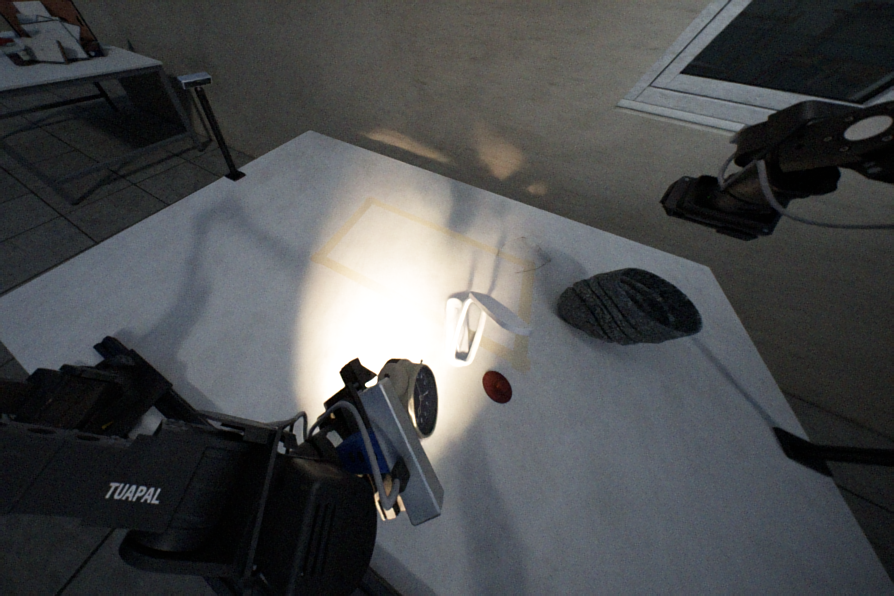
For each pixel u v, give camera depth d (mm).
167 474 163
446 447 478
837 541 431
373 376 333
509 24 857
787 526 439
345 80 1314
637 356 632
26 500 139
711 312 743
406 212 955
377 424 202
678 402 565
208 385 517
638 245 927
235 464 187
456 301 685
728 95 770
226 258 742
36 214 1651
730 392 589
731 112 777
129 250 734
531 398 547
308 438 252
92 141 2321
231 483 183
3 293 1269
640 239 1100
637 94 853
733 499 458
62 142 2269
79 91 3090
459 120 1154
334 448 239
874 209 726
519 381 569
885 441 1115
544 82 912
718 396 580
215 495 172
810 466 494
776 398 587
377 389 212
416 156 1405
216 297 653
